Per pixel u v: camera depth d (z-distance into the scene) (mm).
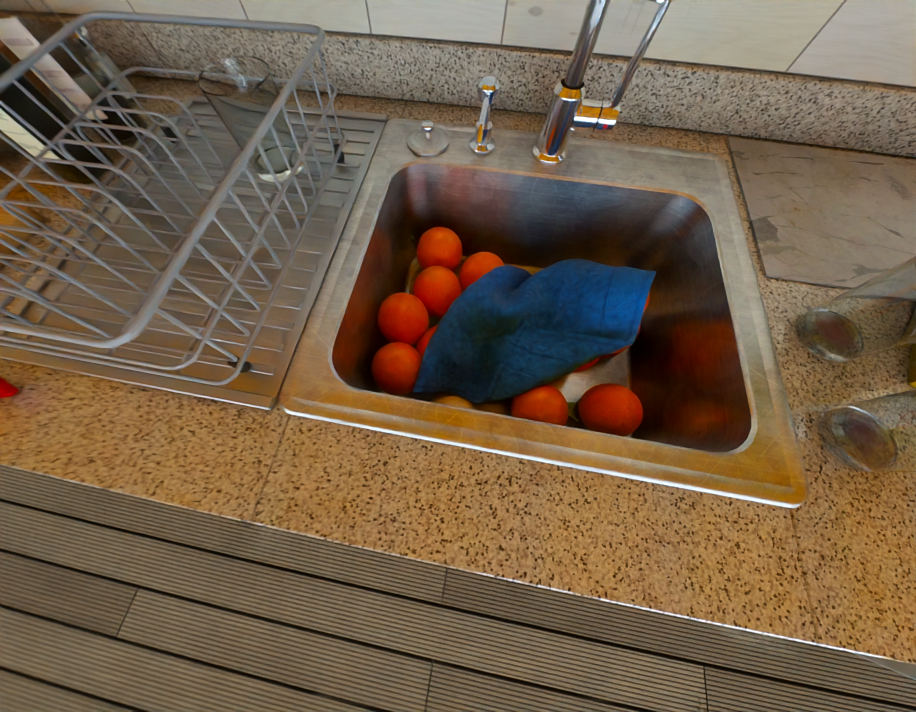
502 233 504
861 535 245
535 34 386
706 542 245
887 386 292
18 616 968
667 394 394
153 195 398
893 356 304
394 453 275
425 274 431
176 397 298
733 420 299
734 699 869
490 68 419
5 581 1004
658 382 414
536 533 249
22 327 180
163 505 1088
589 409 401
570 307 390
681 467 264
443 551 245
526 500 259
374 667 911
